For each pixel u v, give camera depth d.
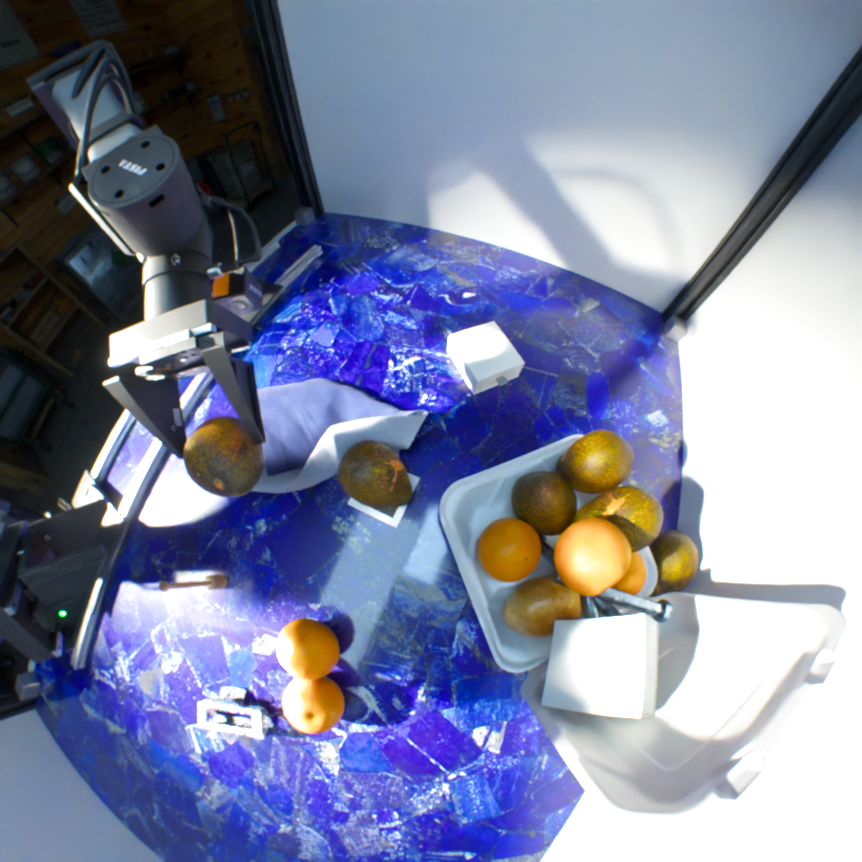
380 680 0.266
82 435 1.264
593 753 0.109
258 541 0.324
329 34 0.224
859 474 0.099
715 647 0.151
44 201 0.751
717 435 0.318
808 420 0.168
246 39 0.914
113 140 0.091
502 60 0.235
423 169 0.461
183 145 1.624
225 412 0.394
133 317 1.707
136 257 1.572
